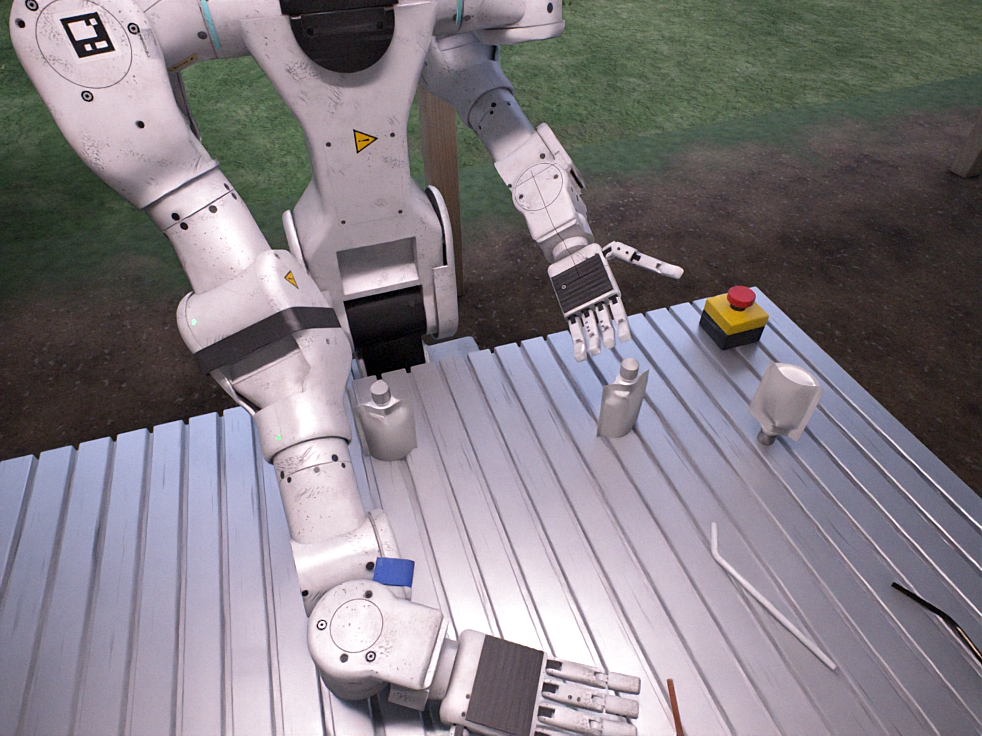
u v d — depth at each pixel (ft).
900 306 7.332
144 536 2.403
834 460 2.653
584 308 2.651
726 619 2.144
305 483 1.972
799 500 2.488
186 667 2.025
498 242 8.264
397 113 2.285
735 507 2.462
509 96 2.996
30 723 1.915
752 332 3.082
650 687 1.987
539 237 2.676
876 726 1.941
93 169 1.838
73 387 6.330
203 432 2.719
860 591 2.221
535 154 2.858
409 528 2.385
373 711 1.969
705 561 2.296
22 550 2.320
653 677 2.045
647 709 1.941
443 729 1.898
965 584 2.245
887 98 11.717
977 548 2.347
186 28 1.857
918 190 9.272
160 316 7.131
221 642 2.085
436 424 2.757
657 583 2.233
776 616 2.137
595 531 2.381
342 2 1.941
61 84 1.731
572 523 2.405
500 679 1.816
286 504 1.989
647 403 2.907
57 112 1.750
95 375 6.453
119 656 2.051
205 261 2.050
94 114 1.774
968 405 6.223
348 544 1.926
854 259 8.011
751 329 3.070
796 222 8.643
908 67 12.842
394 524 2.397
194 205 2.002
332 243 2.616
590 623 2.129
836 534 2.381
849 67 12.863
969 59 13.138
